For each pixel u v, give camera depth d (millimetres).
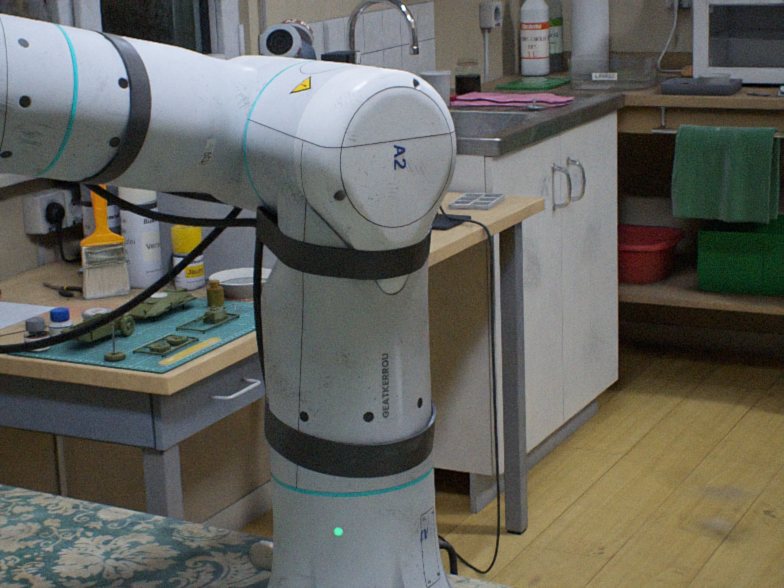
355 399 1161
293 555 1209
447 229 3196
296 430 1178
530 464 4044
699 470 3993
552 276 3913
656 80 4548
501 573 3443
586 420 4377
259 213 1187
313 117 1107
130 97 1087
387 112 1110
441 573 1245
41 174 1094
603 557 3504
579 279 4077
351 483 1176
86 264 2743
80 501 1522
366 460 1170
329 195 1101
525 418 3600
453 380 3718
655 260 4576
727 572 3403
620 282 4624
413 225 1141
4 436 2997
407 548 1203
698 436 4234
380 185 1117
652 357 4946
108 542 1423
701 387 4637
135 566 1369
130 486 3358
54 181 3065
